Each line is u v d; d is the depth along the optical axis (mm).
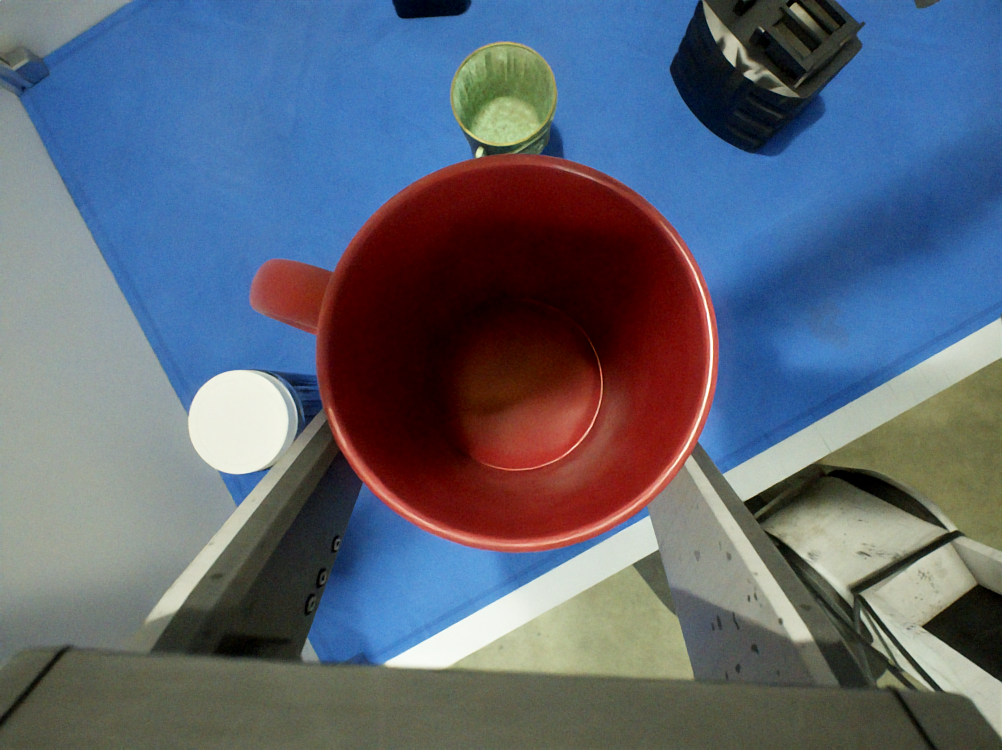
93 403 298
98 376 313
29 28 365
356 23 373
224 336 373
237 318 373
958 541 347
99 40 385
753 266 351
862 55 350
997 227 341
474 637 359
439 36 369
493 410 171
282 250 372
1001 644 319
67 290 328
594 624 1077
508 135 345
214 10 380
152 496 302
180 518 313
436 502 89
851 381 345
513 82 328
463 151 366
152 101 381
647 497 76
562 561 354
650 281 96
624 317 124
